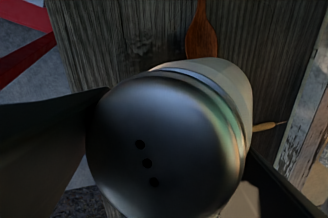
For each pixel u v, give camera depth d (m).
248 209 0.053
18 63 0.426
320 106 0.276
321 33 0.258
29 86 1.070
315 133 0.304
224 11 0.214
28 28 0.943
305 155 0.326
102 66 0.213
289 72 0.275
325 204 0.510
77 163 0.056
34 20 0.811
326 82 0.260
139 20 0.200
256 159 0.057
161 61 0.225
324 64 0.259
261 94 0.283
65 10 0.181
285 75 0.276
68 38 0.193
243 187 0.058
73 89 0.218
